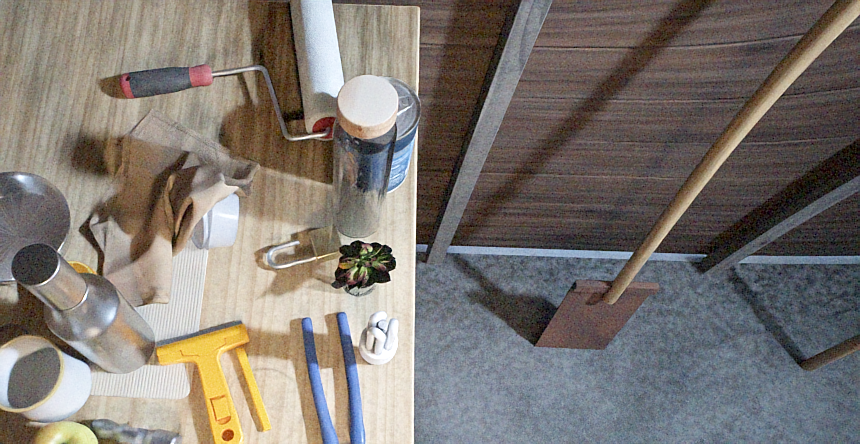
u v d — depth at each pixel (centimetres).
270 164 80.7
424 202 147.7
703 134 120.5
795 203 139.1
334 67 79.0
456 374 160.5
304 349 72.8
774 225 144.1
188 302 74.3
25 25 87.5
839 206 145.1
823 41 87.3
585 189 139.7
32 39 86.8
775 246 161.9
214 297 74.9
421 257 171.0
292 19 83.5
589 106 113.9
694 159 127.9
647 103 112.7
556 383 159.7
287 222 78.1
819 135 121.7
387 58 85.8
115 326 60.8
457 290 167.8
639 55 102.3
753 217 148.7
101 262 76.4
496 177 136.6
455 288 168.0
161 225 74.1
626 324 164.6
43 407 62.9
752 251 155.6
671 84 108.3
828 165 130.4
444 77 108.3
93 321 58.7
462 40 100.4
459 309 166.1
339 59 80.8
